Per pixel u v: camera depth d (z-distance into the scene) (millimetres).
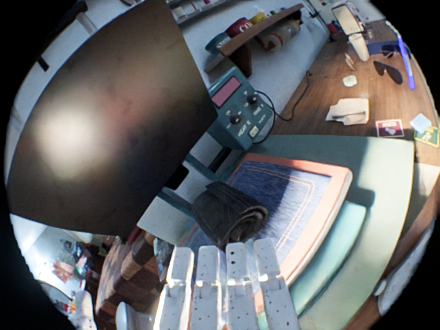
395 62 225
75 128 93
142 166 183
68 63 60
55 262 1610
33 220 68
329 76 501
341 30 663
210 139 521
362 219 138
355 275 120
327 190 146
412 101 160
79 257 2215
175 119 190
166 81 148
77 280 1829
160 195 312
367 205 165
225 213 170
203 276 82
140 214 220
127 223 203
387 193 145
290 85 655
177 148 221
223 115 307
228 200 183
